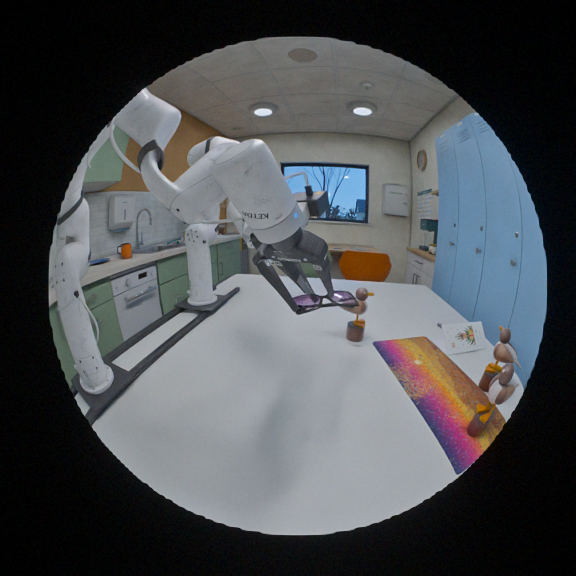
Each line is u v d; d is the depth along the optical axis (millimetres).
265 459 289
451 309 923
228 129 2874
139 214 1628
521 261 505
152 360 504
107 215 1337
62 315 242
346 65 1185
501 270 659
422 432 318
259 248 502
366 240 3475
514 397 282
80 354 278
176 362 528
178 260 1685
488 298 759
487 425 234
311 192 375
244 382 486
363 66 1144
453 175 1022
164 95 1343
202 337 672
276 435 344
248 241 538
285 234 308
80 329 285
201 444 299
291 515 178
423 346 627
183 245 1797
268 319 828
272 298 1047
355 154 3130
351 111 2149
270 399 438
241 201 260
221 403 411
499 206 623
